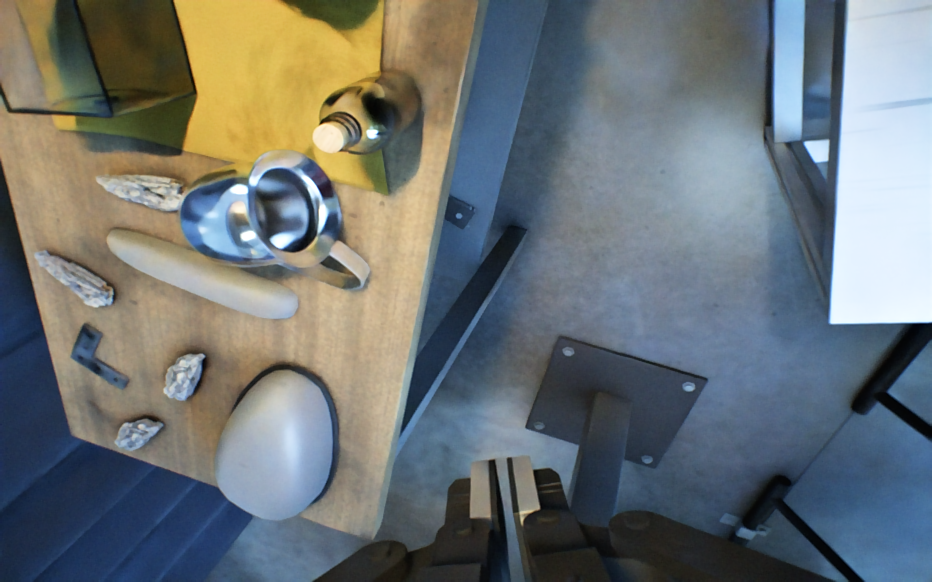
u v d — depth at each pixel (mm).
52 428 949
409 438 1711
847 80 444
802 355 1255
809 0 942
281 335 534
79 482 1102
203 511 1567
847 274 517
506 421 1576
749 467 1441
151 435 649
